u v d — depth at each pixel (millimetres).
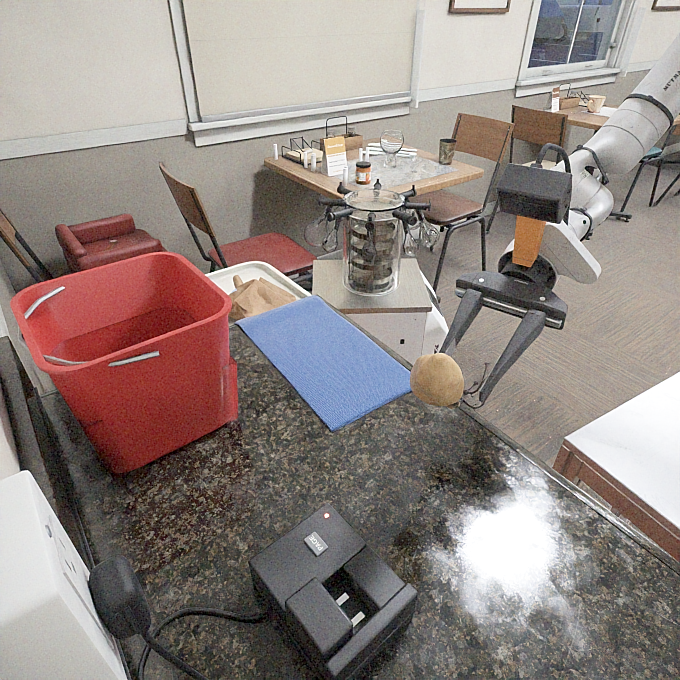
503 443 627
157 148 2040
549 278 619
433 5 2527
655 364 2215
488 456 609
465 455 610
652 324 2487
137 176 2045
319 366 749
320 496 558
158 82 1924
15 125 1717
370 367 748
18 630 176
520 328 524
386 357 768
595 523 533
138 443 562
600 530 526
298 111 2298
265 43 2066
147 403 538
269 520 532
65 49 1700
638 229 3510
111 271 633
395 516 537
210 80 2003
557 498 559
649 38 3913
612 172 666
